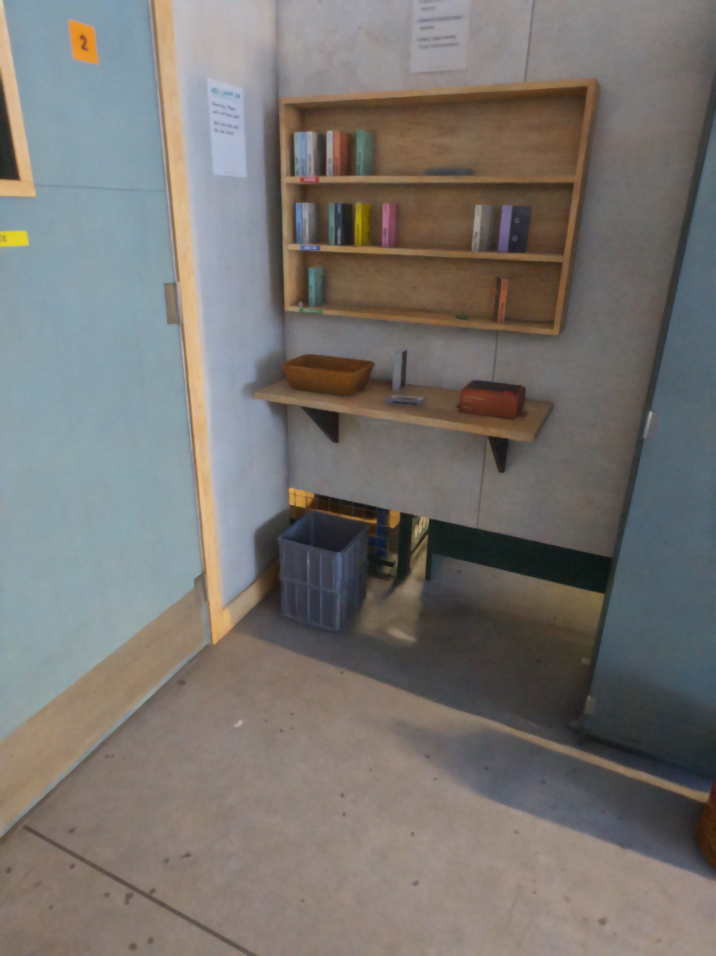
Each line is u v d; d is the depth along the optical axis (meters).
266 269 1.852
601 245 1.548
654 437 1.236
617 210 1.506
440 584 2.281
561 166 1.515
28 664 1.312
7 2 1.026
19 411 1.183
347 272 1.845
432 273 1.740
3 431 1.160
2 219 1.085
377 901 1.230
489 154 1.572
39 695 1.354
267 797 1.443
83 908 1.208
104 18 1.197
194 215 1.526
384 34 1.585
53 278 1.198
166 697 1.732
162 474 1.592
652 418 1.225
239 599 2.034
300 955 1.138
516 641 1.984
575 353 1.664
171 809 1.410
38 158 1.125
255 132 1.686
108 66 1.225
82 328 1.282
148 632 1.654
